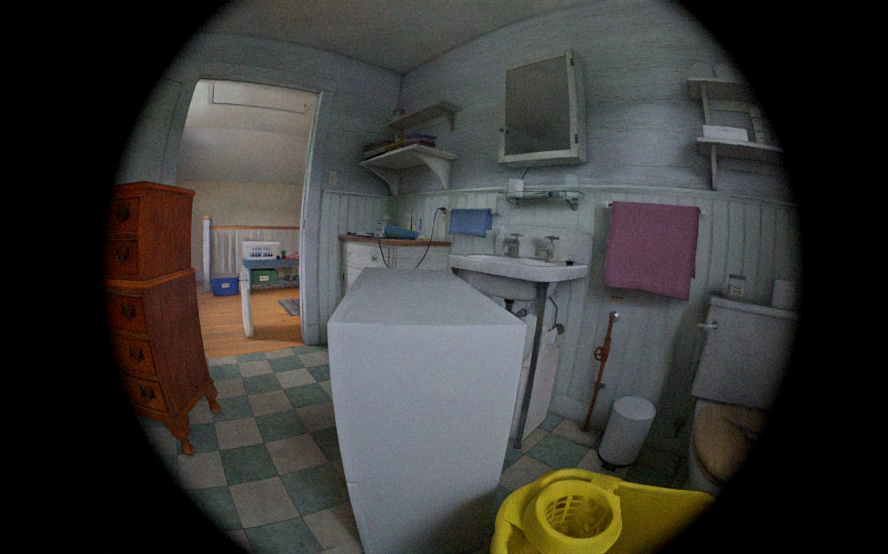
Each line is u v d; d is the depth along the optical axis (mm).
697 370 812
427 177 2164
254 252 3444
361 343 481
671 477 796
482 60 1731
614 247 1163
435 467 543
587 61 1225
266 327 2380
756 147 598
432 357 509
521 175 1600
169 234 804
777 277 666
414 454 529
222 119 2856
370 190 2390
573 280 1402
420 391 513
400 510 545
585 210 1339
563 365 1441
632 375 1172
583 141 1267
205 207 3764
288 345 2069
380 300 652
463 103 1878
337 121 2071
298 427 1150
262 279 3581
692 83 758
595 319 1320
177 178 3259
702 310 944
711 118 829
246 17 1121
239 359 1673
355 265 2053
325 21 1439
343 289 2220
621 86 1124
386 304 621
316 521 647
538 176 1524
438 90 2053
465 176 1897
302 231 2071
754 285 759
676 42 840
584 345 1359
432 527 572
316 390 1520
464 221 1803
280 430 1091
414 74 2266
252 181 4315
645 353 1133
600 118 1236
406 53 2004
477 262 1234
